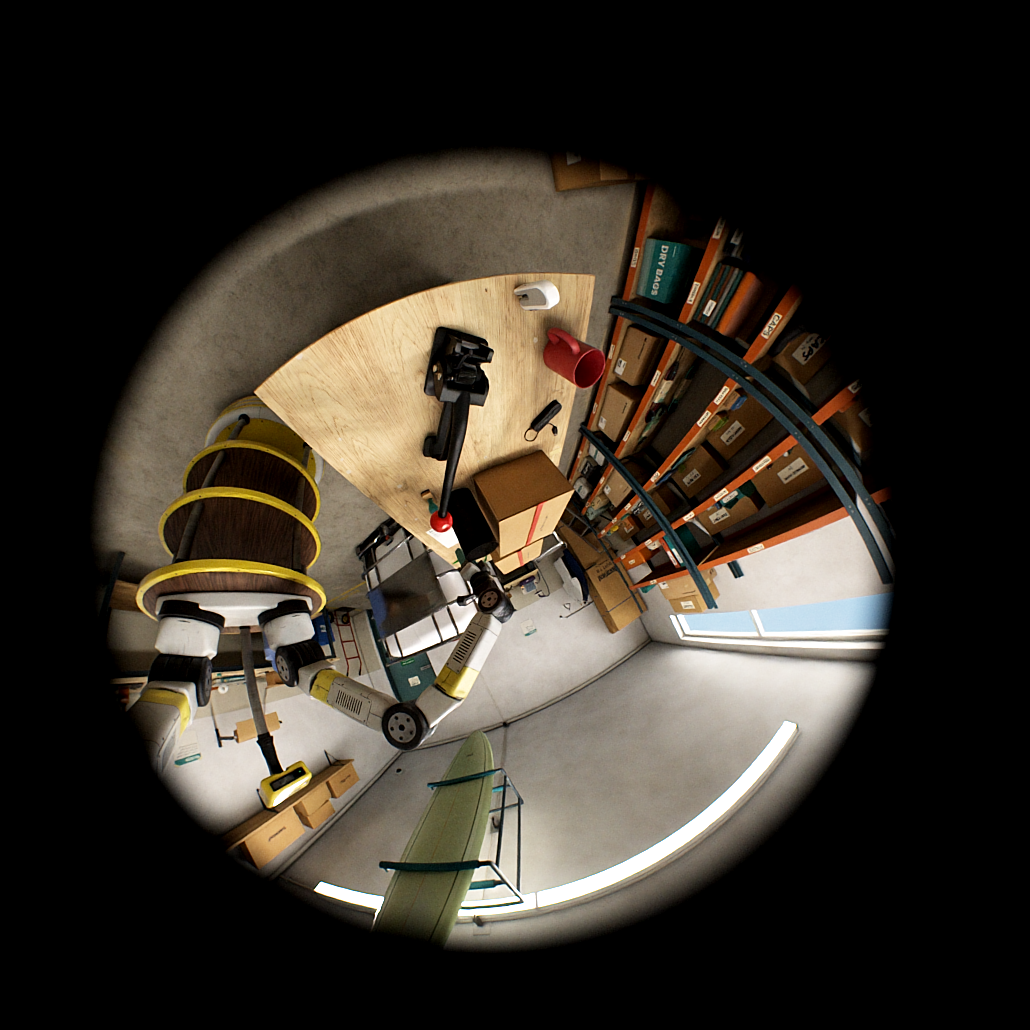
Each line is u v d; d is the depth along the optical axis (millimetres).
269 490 514
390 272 340
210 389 278
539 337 261
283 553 548
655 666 1969
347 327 147
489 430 434
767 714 449
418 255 316
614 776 879
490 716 2629
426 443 382
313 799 780
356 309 409
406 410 305
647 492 1394
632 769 852
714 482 1028
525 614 3127
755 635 954
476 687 2819
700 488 1066
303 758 1125
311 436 247
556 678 2725
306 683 329
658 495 1474
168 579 135
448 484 375
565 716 2090
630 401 1052
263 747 242
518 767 1470
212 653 204
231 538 359
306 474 572
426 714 323
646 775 734
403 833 781
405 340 199
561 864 378
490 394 348
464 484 573
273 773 215
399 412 302
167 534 188
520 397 379
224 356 241
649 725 1175
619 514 1771
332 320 399
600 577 2774
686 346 494
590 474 2040
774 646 718
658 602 2257
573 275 160
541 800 943
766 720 427
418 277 394
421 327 191
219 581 235
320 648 440
